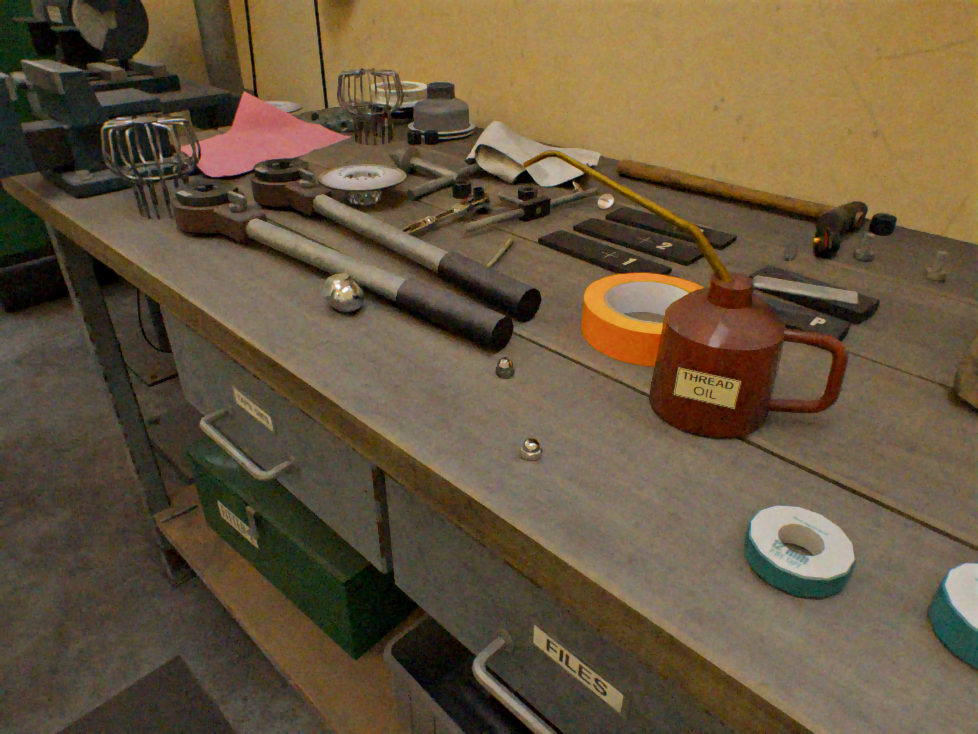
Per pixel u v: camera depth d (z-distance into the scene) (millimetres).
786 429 484
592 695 461
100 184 906
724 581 368
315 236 793
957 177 781
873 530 401
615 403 509
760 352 439
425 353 569
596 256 727
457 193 900
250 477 1171
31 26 1784
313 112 1265
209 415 748
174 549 1426
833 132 854
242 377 700
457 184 894
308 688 1047
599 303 583
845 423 490
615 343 557
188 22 1892
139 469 1299
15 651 1326
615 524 404
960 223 796
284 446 690
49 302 2590
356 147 1127
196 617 1394
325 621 1107
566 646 458
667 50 964
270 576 1205
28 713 1220
